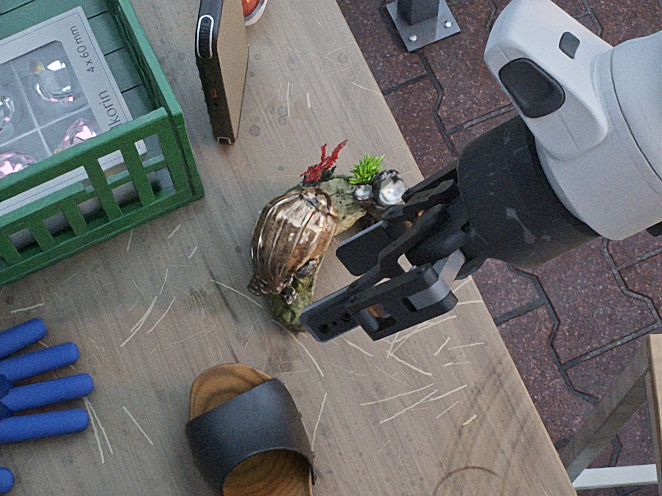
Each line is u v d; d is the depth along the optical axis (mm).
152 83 1072
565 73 655
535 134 667
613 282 2034
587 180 663
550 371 1993
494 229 701
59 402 1112
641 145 645
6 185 985
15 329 1117
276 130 1186
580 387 1984
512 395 1107
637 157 648
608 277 2037
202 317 1133
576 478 1726
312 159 1177
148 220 1156
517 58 653
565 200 686
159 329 1130
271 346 1124
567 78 653
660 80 641
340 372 1116
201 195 1160
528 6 678
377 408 1105
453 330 1125
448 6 2191
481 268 2047
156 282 1143
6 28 1213
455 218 731
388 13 2188
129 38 1109
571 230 692
